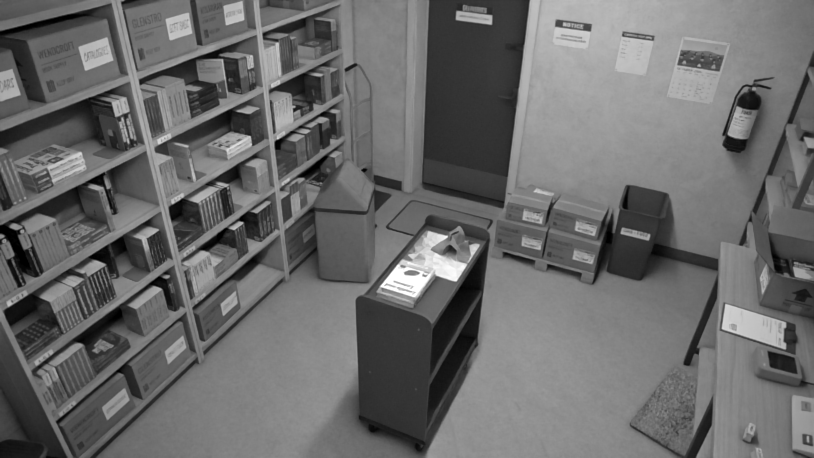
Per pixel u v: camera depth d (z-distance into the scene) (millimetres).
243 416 3265
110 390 2974
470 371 3597
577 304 4159
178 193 3064
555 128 4543
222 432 3171
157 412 3269
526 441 3174
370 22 4763
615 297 4235
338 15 4047
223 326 3731
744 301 2806
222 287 3699
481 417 3304
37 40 2175
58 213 2763
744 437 2114
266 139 3656
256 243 3890
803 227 2933
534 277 4413
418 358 2666
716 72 3862
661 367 3659
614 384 3533
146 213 2890
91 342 3075
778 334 2606
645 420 3274
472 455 3092
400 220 5035
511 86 4738
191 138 3449
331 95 4244
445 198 5383
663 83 4043
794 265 2931
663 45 3922
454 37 4736
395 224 4980
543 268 4469
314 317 3976
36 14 2133
